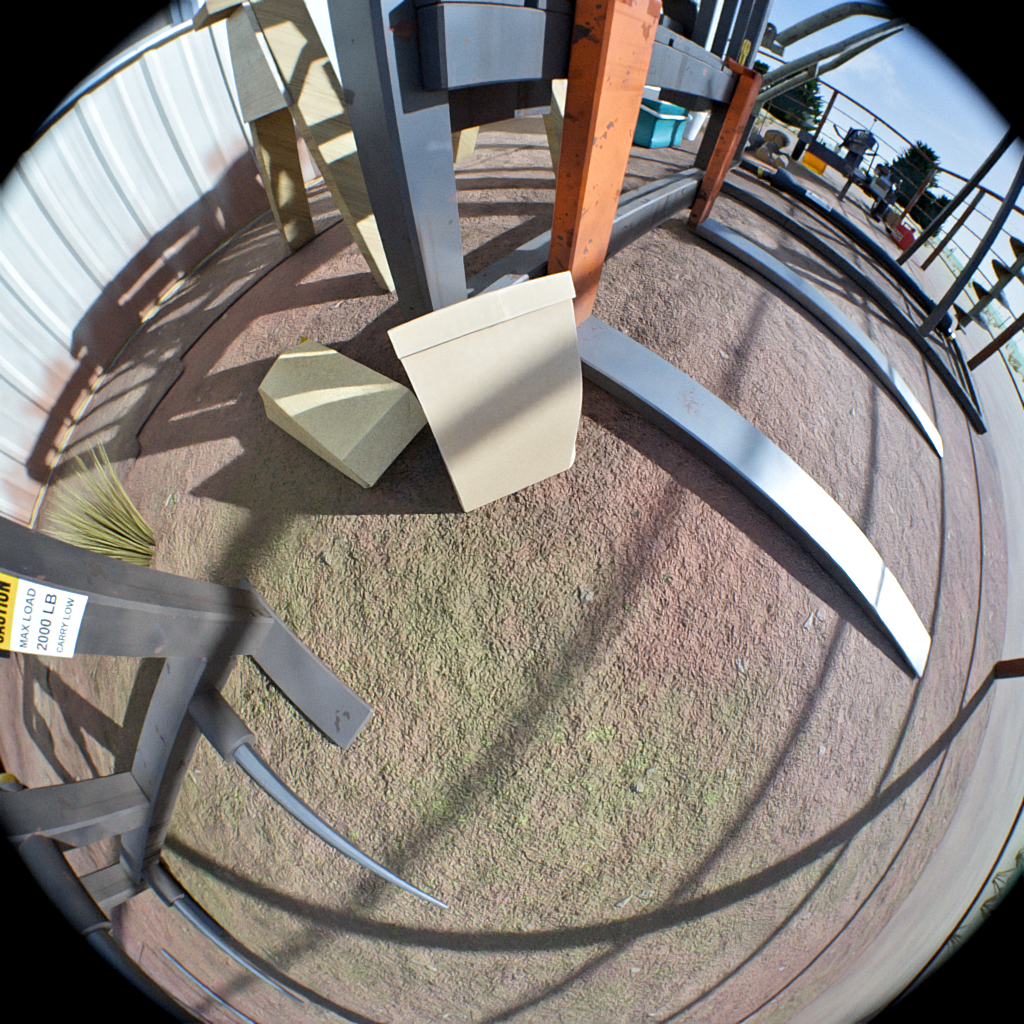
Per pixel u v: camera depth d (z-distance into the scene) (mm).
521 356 286
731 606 435
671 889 293
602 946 252
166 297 653
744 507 481
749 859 301
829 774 341
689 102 385
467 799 349
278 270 641
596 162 236
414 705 385
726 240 671
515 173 807
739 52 213
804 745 364
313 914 240
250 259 662
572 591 437
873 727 360
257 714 359
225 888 216
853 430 550
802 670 404
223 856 250
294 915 229
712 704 393
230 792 306
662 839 328
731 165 982
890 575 420
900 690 378
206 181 480
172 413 506
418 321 229
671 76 203
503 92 189
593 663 410
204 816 275
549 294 256
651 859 317
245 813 297
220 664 305
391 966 210
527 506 469
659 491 483
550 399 330
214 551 427
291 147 372
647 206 476
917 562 462
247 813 298
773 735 374
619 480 485
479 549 449
